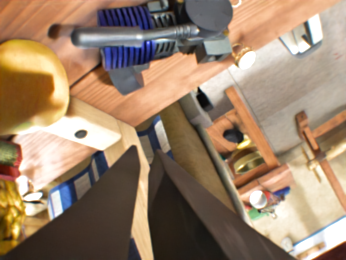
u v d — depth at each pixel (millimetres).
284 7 288
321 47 1509
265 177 1270
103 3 208
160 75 312
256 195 1427
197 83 352
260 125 2164
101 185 57
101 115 312
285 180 1492
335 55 1662
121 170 67
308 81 1831
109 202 52
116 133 322
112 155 333
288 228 2979
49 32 208
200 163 557
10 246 214
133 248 430
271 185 1425
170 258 65
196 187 69
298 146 3172
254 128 1385
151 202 82
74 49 234
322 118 2727
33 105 172
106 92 300
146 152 496
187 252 57
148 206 84
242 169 2051
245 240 50
